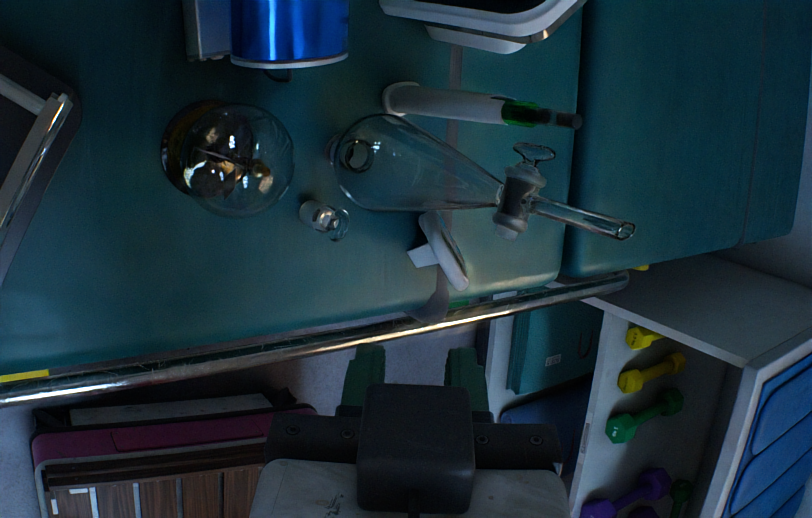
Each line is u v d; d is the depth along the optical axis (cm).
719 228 96.7
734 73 89.6
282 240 55.9
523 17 42.5
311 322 60.1
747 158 97.4
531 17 42.2
